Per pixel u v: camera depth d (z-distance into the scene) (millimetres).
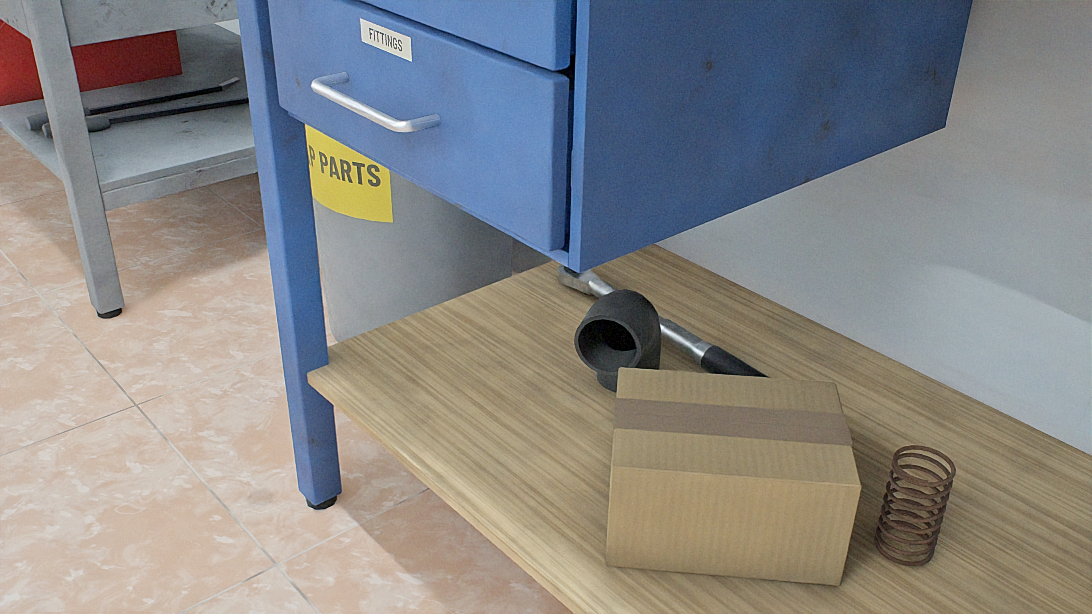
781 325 1261
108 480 1296
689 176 776
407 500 1274
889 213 1185
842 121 886
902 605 868
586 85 670
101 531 1217
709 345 1163
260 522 1235
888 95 918
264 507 1258
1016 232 1075
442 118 778
